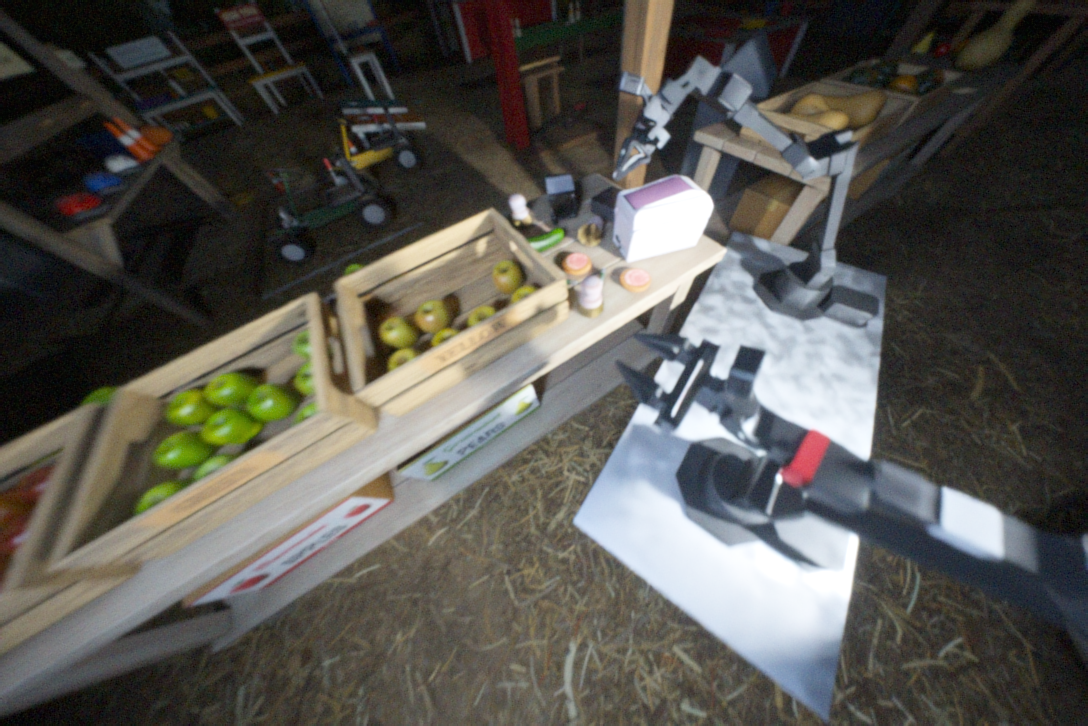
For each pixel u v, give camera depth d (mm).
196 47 4548
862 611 772
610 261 708
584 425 1181
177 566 425
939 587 776
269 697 801
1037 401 1016
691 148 1788
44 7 5258
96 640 390
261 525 449
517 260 674
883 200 1786
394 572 958
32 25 5778
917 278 1405
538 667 790
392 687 794
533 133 2695
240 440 499
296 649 861
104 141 4291
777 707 693
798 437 306
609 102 3298
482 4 5045
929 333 1228
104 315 2064
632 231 619
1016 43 2996
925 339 1214
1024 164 1867
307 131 4187
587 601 864
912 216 1673
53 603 361
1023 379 1067
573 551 943
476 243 713
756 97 1427
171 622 928
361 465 490
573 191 762
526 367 565
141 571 426
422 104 4179
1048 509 837
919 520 248
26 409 1595
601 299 598
